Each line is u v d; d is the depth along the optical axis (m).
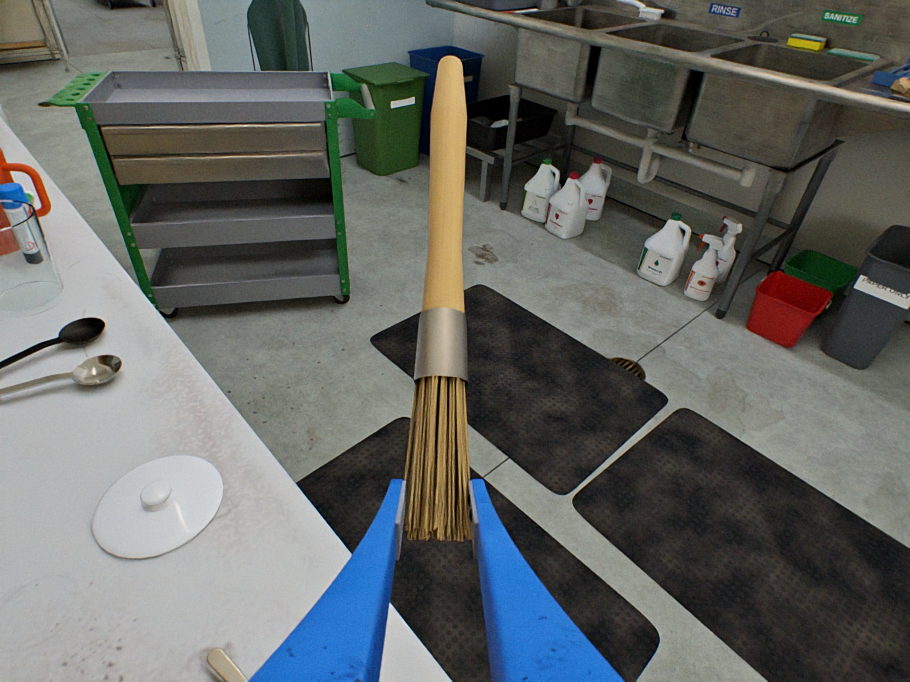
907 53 1.943
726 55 1.989
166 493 0.431
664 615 1.291
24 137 3.346
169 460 0.469
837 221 2.316
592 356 1.995
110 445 0.486
